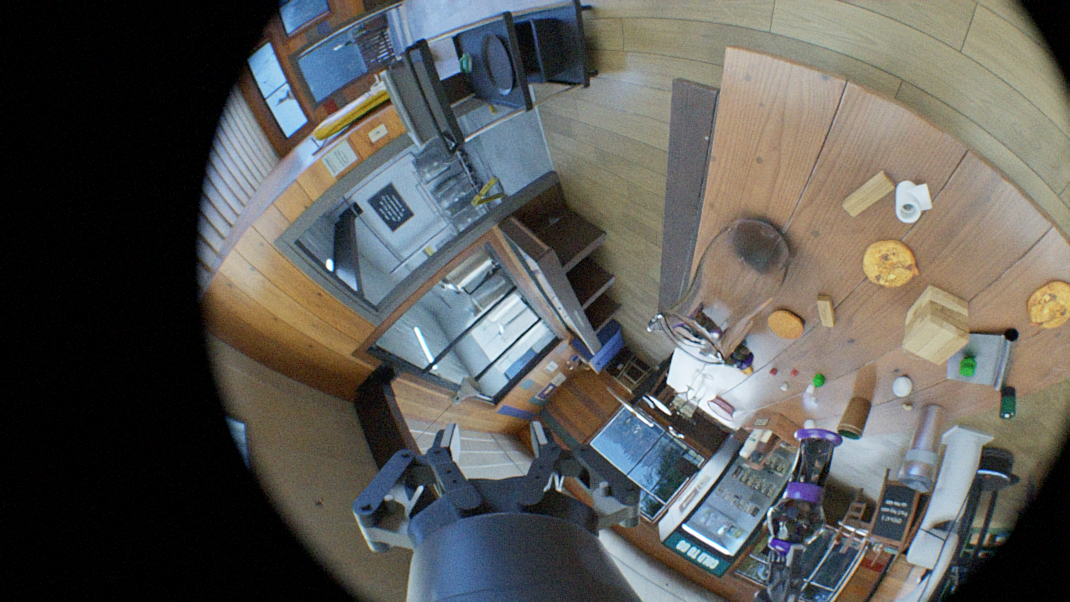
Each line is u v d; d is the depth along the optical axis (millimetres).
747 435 1429
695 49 927
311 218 865
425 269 1809
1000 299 185
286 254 757
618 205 2173
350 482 804
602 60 1251
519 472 3368
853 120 239
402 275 4964
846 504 3414
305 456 585
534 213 2547
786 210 391
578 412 5041
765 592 214
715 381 1156
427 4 1805
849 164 277
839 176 297
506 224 2229
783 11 617
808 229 384
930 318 240
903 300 321
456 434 134
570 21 1010
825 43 613
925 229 243
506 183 3925
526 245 2072
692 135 756
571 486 4079
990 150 406
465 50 1111
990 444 756
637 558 2932
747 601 2386
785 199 380
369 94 797
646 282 2809
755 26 717
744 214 455
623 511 96
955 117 453
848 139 258
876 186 255
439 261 1893
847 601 1831
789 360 651
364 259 3854
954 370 287
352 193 3240
